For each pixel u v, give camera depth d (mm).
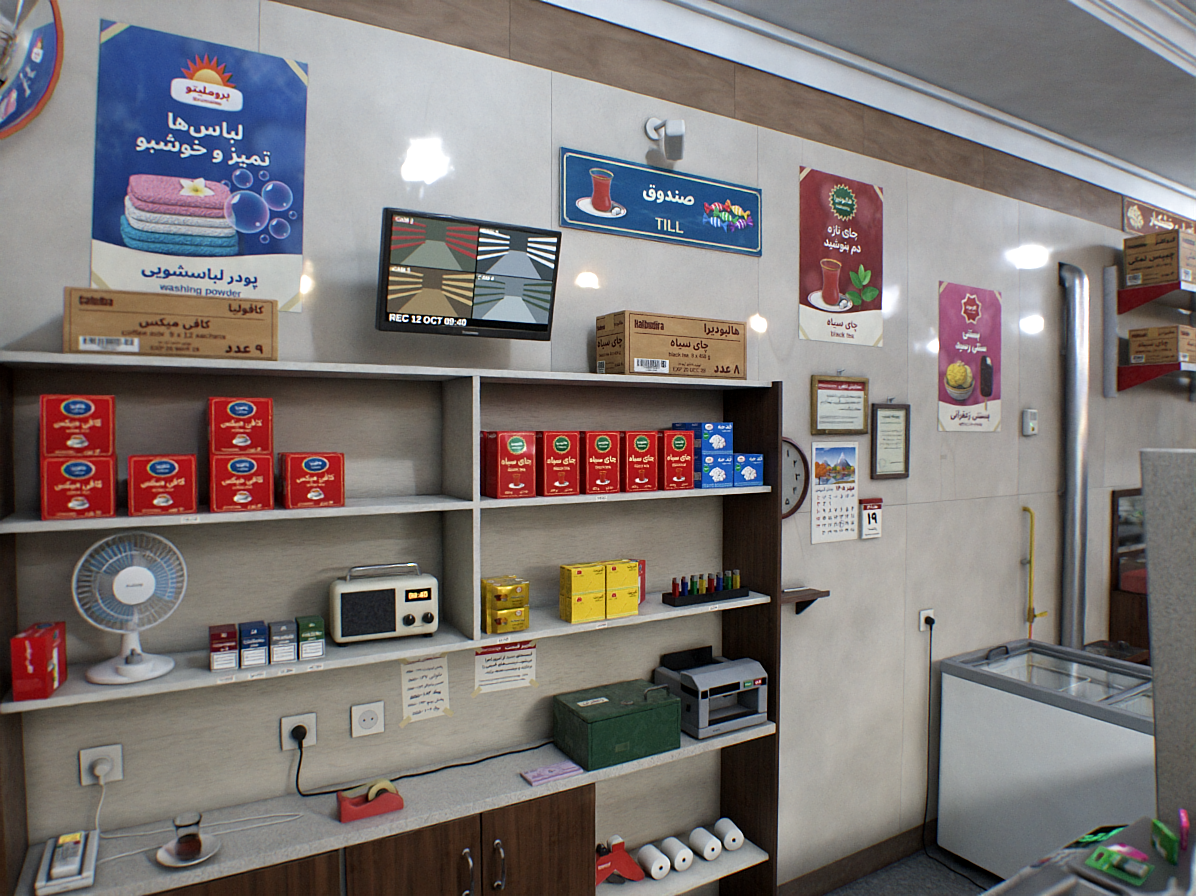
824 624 2869
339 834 1703
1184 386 4414
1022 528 3538
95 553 1676
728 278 2605
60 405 1471
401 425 2030
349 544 1965
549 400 2254
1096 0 2508
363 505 1782
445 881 1829
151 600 1636
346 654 1766
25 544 1608
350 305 1967
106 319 1495
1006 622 3486
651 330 2177
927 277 3151
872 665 3012
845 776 2946
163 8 1731
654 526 2451
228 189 1812
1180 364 3609
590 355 2334
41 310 1625
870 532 2965
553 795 1978
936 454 3196
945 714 3102
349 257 1964
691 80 2515
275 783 1877
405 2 2024
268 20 1849
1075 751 2639
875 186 2977
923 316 3140
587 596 2078
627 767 2092
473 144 2131
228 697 1821
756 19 2603
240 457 1643
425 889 1803
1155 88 3060
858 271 2932
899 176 3054
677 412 2491
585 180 2305
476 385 1884
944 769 3103
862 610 2975
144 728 1728
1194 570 1423
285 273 1882
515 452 1973
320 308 1929
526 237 1923
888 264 3024
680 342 2231
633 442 2158
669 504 2480
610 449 2118
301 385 1899
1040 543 3621
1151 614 1505
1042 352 3605
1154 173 4107
